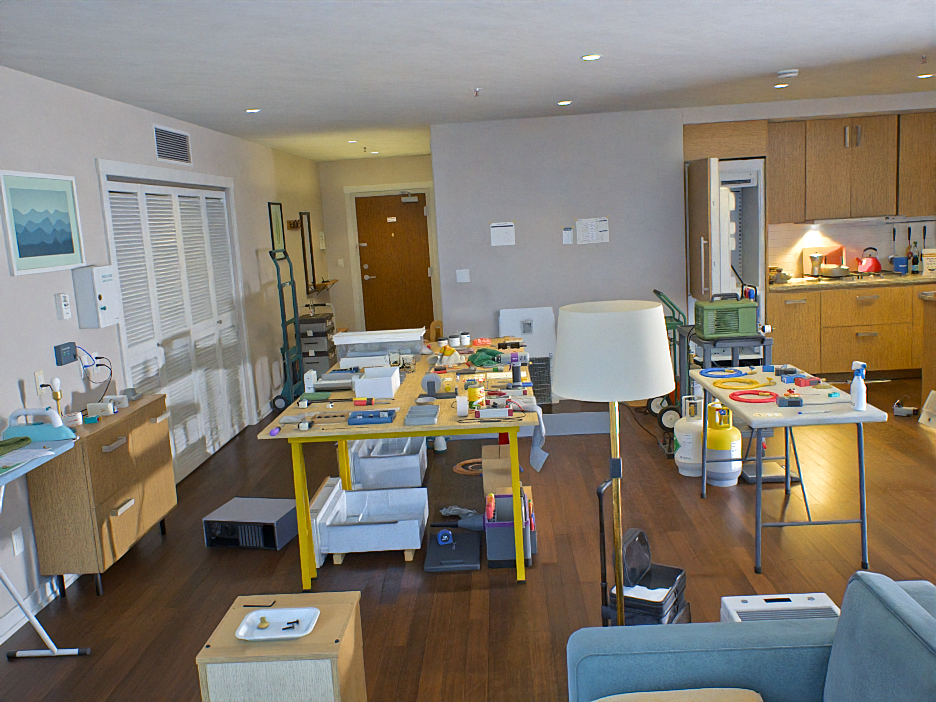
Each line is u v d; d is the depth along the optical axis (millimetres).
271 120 6201
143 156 5222
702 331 5334
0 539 3559
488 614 3479
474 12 3320
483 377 4503
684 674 2007
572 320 2171
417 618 3482
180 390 5720
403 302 10609
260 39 3559
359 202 10428
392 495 4570
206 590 3884
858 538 4016
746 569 3753
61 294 4098
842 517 4290
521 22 3543
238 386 6924
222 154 6742
